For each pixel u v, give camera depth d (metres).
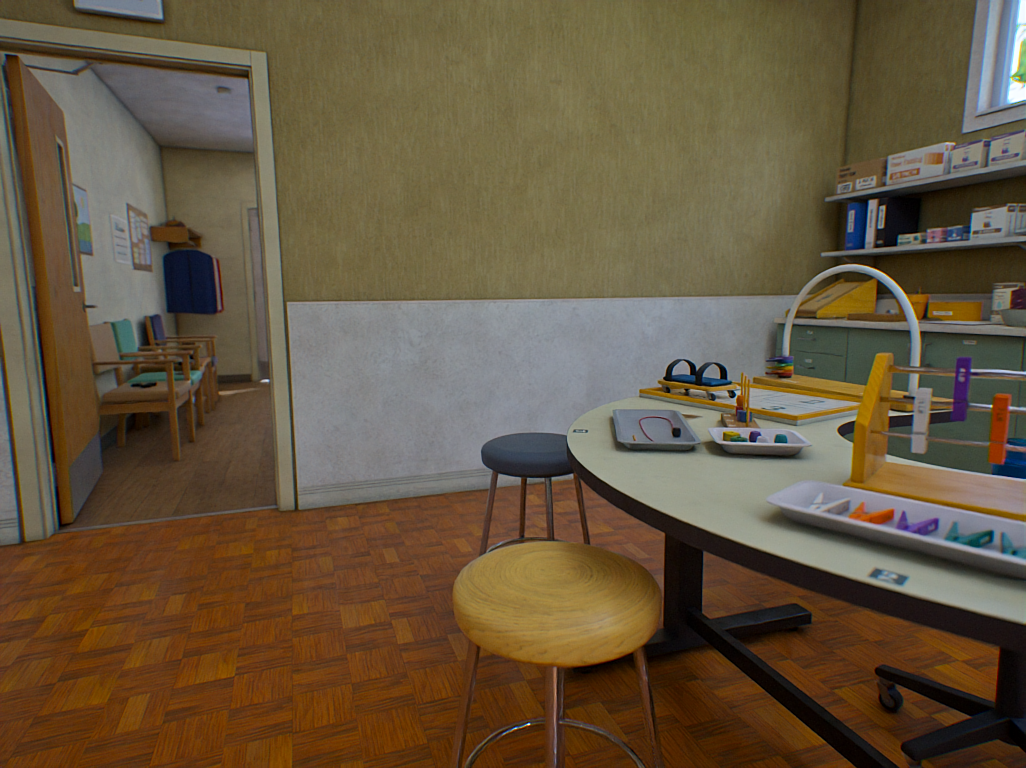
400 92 3.146
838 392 1.925
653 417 1.658
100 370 4.073
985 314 3.251
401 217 3.222
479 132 3.294
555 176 3.455
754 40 3.737
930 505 0.907
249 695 1.754
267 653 1.952
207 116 6.083
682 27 3.583
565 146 3.452
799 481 1.121
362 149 3.123
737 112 3.762
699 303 3.837
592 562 1.127
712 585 2.364
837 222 4.094
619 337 3.694
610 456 1.295
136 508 3.287
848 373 3.426
